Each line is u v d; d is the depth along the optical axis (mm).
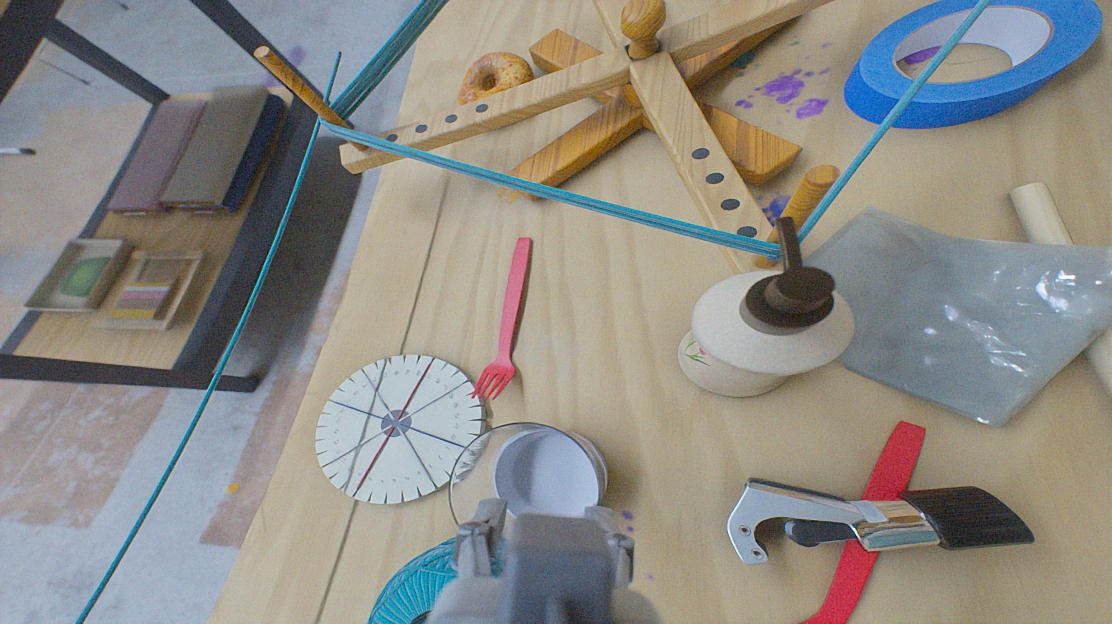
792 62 400
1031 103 335
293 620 322
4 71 907
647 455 303
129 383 1061
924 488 263
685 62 400
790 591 260
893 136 350
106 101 2145
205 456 1293
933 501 235
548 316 364
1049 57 317
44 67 2351
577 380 336
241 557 349
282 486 364
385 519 332
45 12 964
